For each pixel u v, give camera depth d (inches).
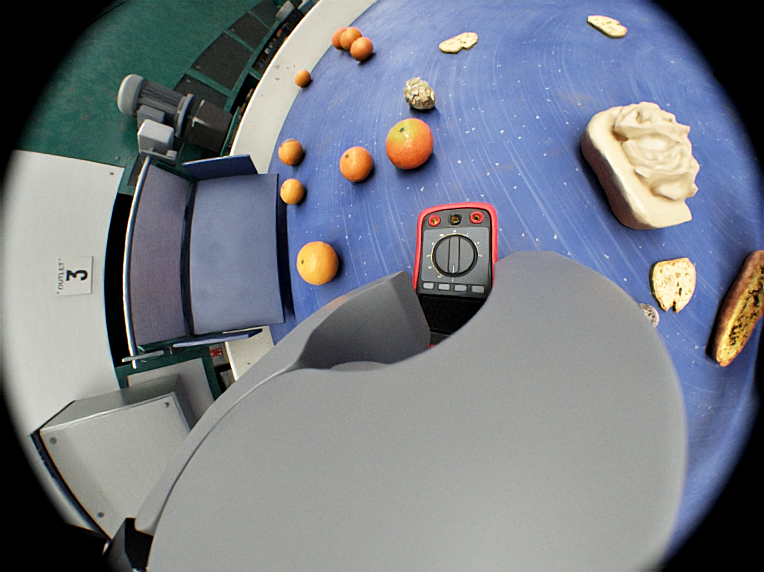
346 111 8.38
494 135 4.52
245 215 10.13
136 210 4.34
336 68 8.98
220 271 9.23
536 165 3.95
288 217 12.14
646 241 2.08
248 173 10.22
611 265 2.96
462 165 5.36
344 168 6.72
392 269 7.32
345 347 2.12
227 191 9.46
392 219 7.16
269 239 10.87
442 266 4.66
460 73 4.52
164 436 4.81
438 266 4.73
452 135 5.36
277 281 10.97
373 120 7.31
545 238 4.17
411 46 5.36
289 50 8.34
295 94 12.54
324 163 9.55
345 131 8.46
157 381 7.39
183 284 8.05
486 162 4.88
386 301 2.85
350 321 2.30
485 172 4.96
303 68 10.74
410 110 6.14
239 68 12.74
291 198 9.85
